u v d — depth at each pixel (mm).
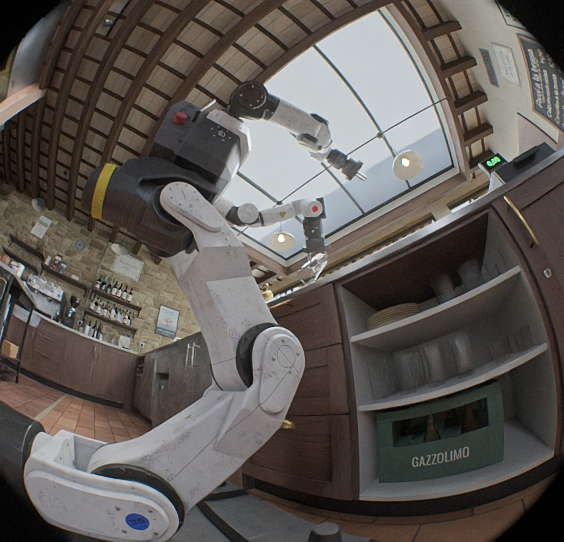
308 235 893
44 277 2044
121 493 94
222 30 1068
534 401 203
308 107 2043
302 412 591
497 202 368
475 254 577
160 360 1749
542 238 243
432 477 286
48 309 1795
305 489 430
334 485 389
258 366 311
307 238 928
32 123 1022
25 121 885
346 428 472
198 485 180
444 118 1715
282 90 1858
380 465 418
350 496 339
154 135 1836
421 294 832
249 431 258
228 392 313
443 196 2563
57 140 1452
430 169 2615
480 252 566
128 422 1416
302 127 577
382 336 598
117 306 3033
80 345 1930
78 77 929
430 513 187
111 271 3147
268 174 2884
